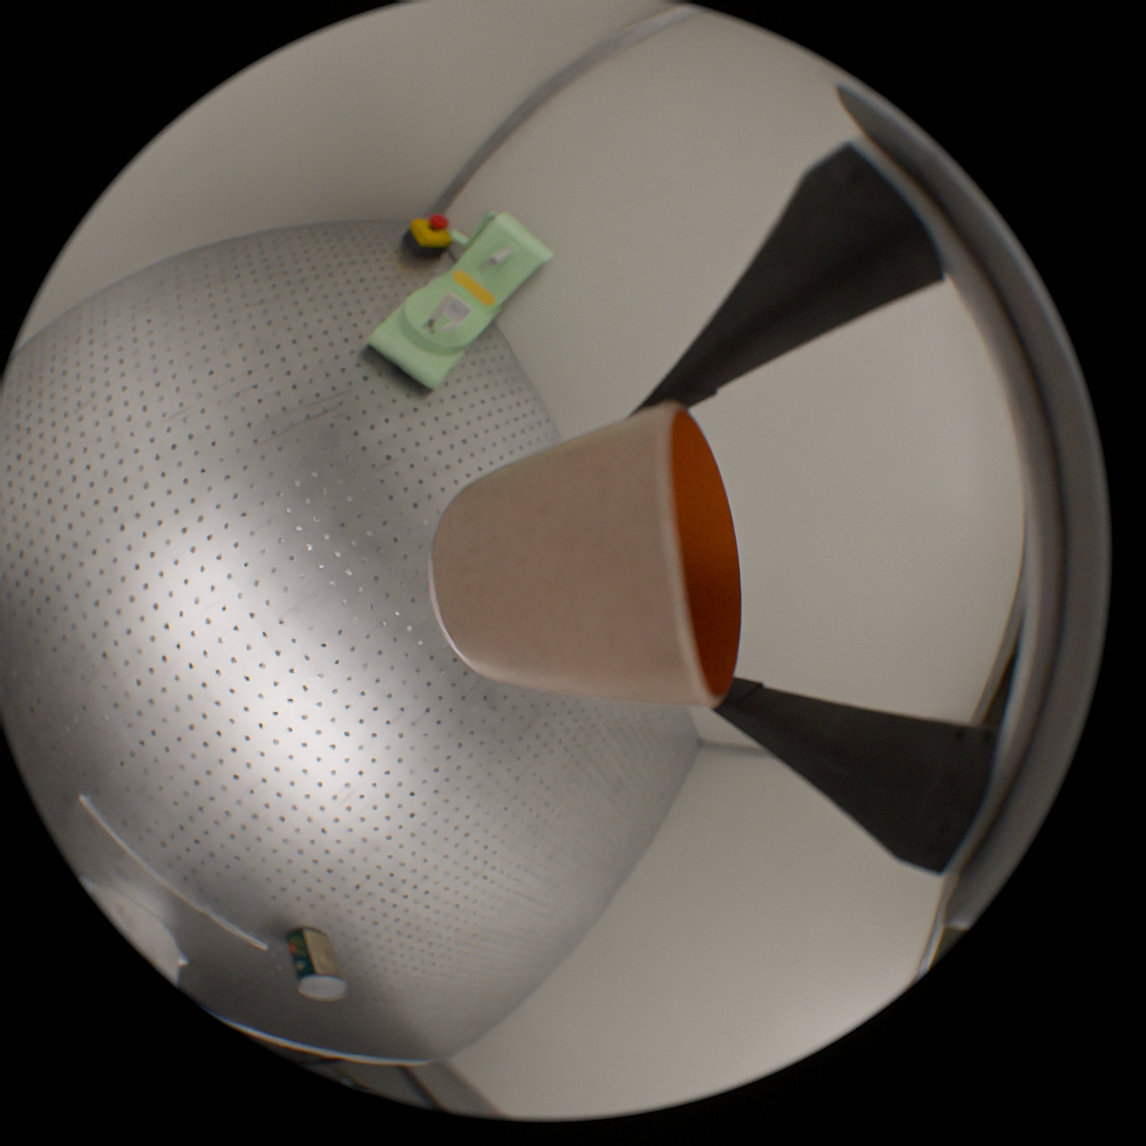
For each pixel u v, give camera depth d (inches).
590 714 23.41
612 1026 7.96
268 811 9.02
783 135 4.61
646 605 2.19
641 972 13.07
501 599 3.05
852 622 17.49
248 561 11.09
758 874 17.44
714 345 2.31
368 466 15.49
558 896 18.31
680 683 2.31
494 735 17.99
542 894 17.46
